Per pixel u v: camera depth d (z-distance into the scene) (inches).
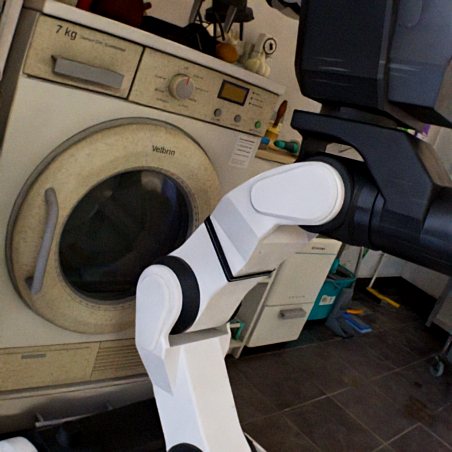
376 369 84.97
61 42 29.54
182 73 36.49
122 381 48.64
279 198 26.52
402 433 67.50
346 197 24.83
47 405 43.51
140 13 34.61
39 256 31.51
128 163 35.37
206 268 32.11
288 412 63.73
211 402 33.92
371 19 21.75
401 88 22.11
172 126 38.75
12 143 30.81
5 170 31.35
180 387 33.74
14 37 31.10
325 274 77.57
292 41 72.62
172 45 34.30
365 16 21.93
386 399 75.74
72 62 29.41
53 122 32.03
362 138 24.29
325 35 23.67
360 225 24.86
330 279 88.33
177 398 33.95
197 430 32.63
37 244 33.45
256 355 75.42
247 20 45.24
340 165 25.07
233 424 34.76
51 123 31.97
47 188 32.28
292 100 78.63
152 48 33.97
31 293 32.85
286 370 74.17
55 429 35.65
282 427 60.10
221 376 35.51
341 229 25.65
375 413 70.56
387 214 23.52
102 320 40.67
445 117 22.93
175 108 37.64
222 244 31.21
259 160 55.02
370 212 24.27
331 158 25.44
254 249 28.70
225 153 43.32
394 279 136.83
